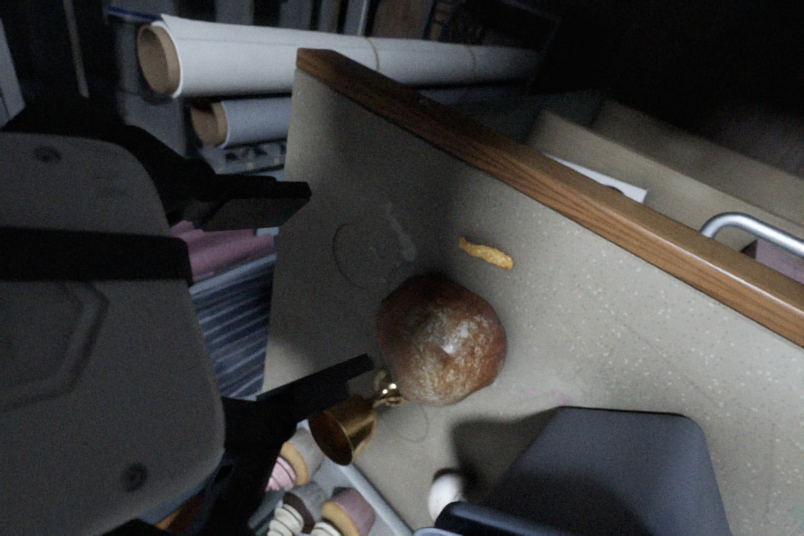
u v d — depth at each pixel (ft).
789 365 0.668
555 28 2.524
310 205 1.294
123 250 0.355
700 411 0.776
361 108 1.040
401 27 4.185
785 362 0.670
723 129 2.902
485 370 0.920
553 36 2.545
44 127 0.421
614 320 0.820
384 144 1.032
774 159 2.791
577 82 3.333
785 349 0.664
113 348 0.329
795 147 2.709
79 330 0.319
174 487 0.331
